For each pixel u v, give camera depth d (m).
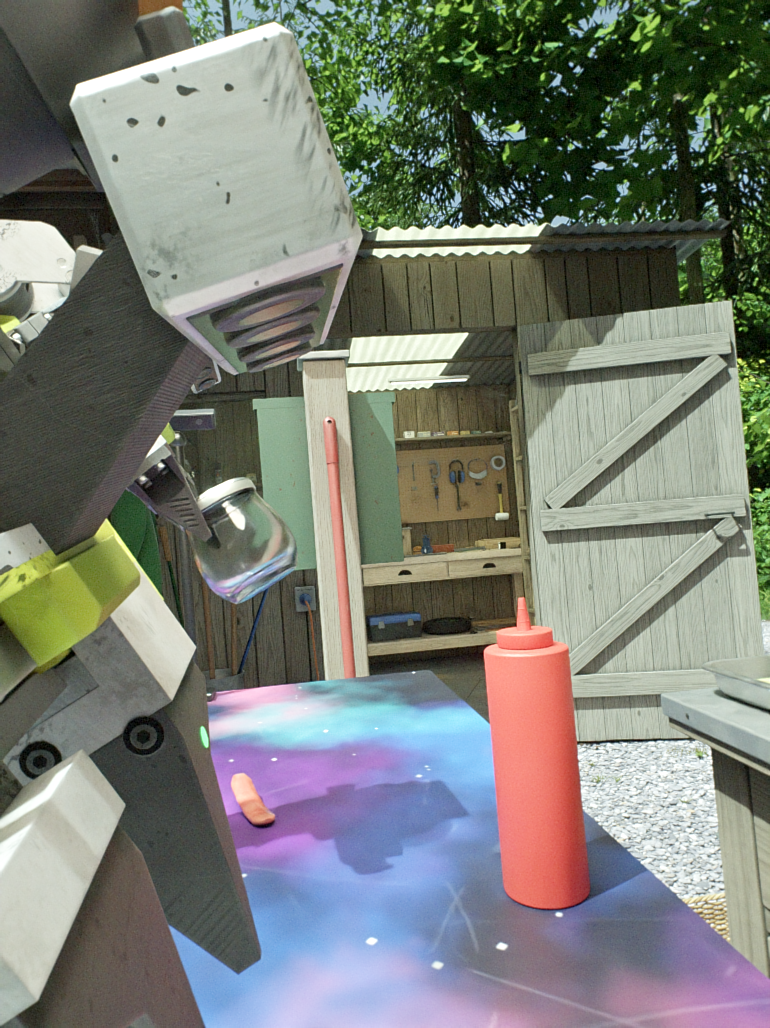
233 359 0.133
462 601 5.902
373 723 0.912
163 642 0.166
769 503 9.180
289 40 0.077
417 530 5.877
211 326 0.092
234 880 0.157
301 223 0.079
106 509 0.129
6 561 0.099
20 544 0.104
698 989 0.363
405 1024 0.353
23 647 0.112
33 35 0.102
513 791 0.453
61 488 0.111
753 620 3.236
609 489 3.332
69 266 0.503
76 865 0.090
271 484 1.564
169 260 0.078
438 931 0.431
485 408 5.991
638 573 3.307
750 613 3.238
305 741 0.855
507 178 13.326
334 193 0.079
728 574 3.259
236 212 0.078
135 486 0.457
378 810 0.624
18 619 0.106
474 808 0.612
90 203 3.216
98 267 0.106
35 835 0.086
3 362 0.115
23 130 0.114
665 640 3.286
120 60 0.110
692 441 3.286
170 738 0.151
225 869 0.156
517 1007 0.359
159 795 0.152
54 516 0.112
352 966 0.403
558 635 3.351
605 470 3.336
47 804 0.092
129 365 0.109
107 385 0.109
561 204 12.813
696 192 14.072
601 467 3.318
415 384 5.854
